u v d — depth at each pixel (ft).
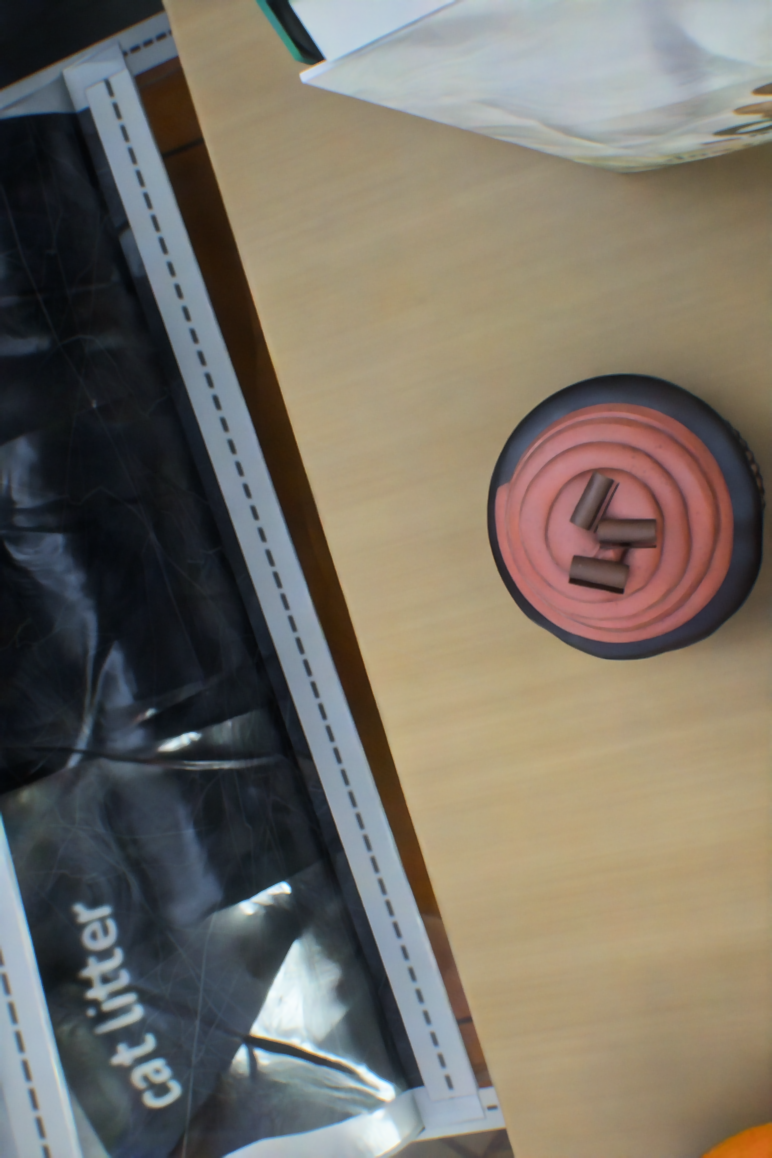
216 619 2.149
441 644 1.438
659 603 1.194
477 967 1.478
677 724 1.374
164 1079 2.094
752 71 0.848
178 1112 2.109
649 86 0.854
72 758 2.060
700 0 0.759
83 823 2.076
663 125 0.951
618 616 1.199
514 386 1.376
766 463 1.312
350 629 2.510
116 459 2.082
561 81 0.834
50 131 2.128
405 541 1.434
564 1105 1.470
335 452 1.444
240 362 2.493
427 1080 2.230
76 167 2.149
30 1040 1.647
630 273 1.325
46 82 2.728
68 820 2.074
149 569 2.083
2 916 1.632
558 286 1.348
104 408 2.091
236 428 2.169
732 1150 1.273
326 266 1.418
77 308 2.105
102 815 2.075
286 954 2.128
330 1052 2.162
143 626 2.063
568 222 1.336
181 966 2.076
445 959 2.566
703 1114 1.424
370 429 1.428
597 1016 1.444
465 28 0.747
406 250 1.389
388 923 2.211
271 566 2.184
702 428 1.206
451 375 1.394
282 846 2.152
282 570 2.179
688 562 1.181
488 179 1.354
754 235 1.286
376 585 1.451
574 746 1.410
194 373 2.177
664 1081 1.432
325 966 2.168
